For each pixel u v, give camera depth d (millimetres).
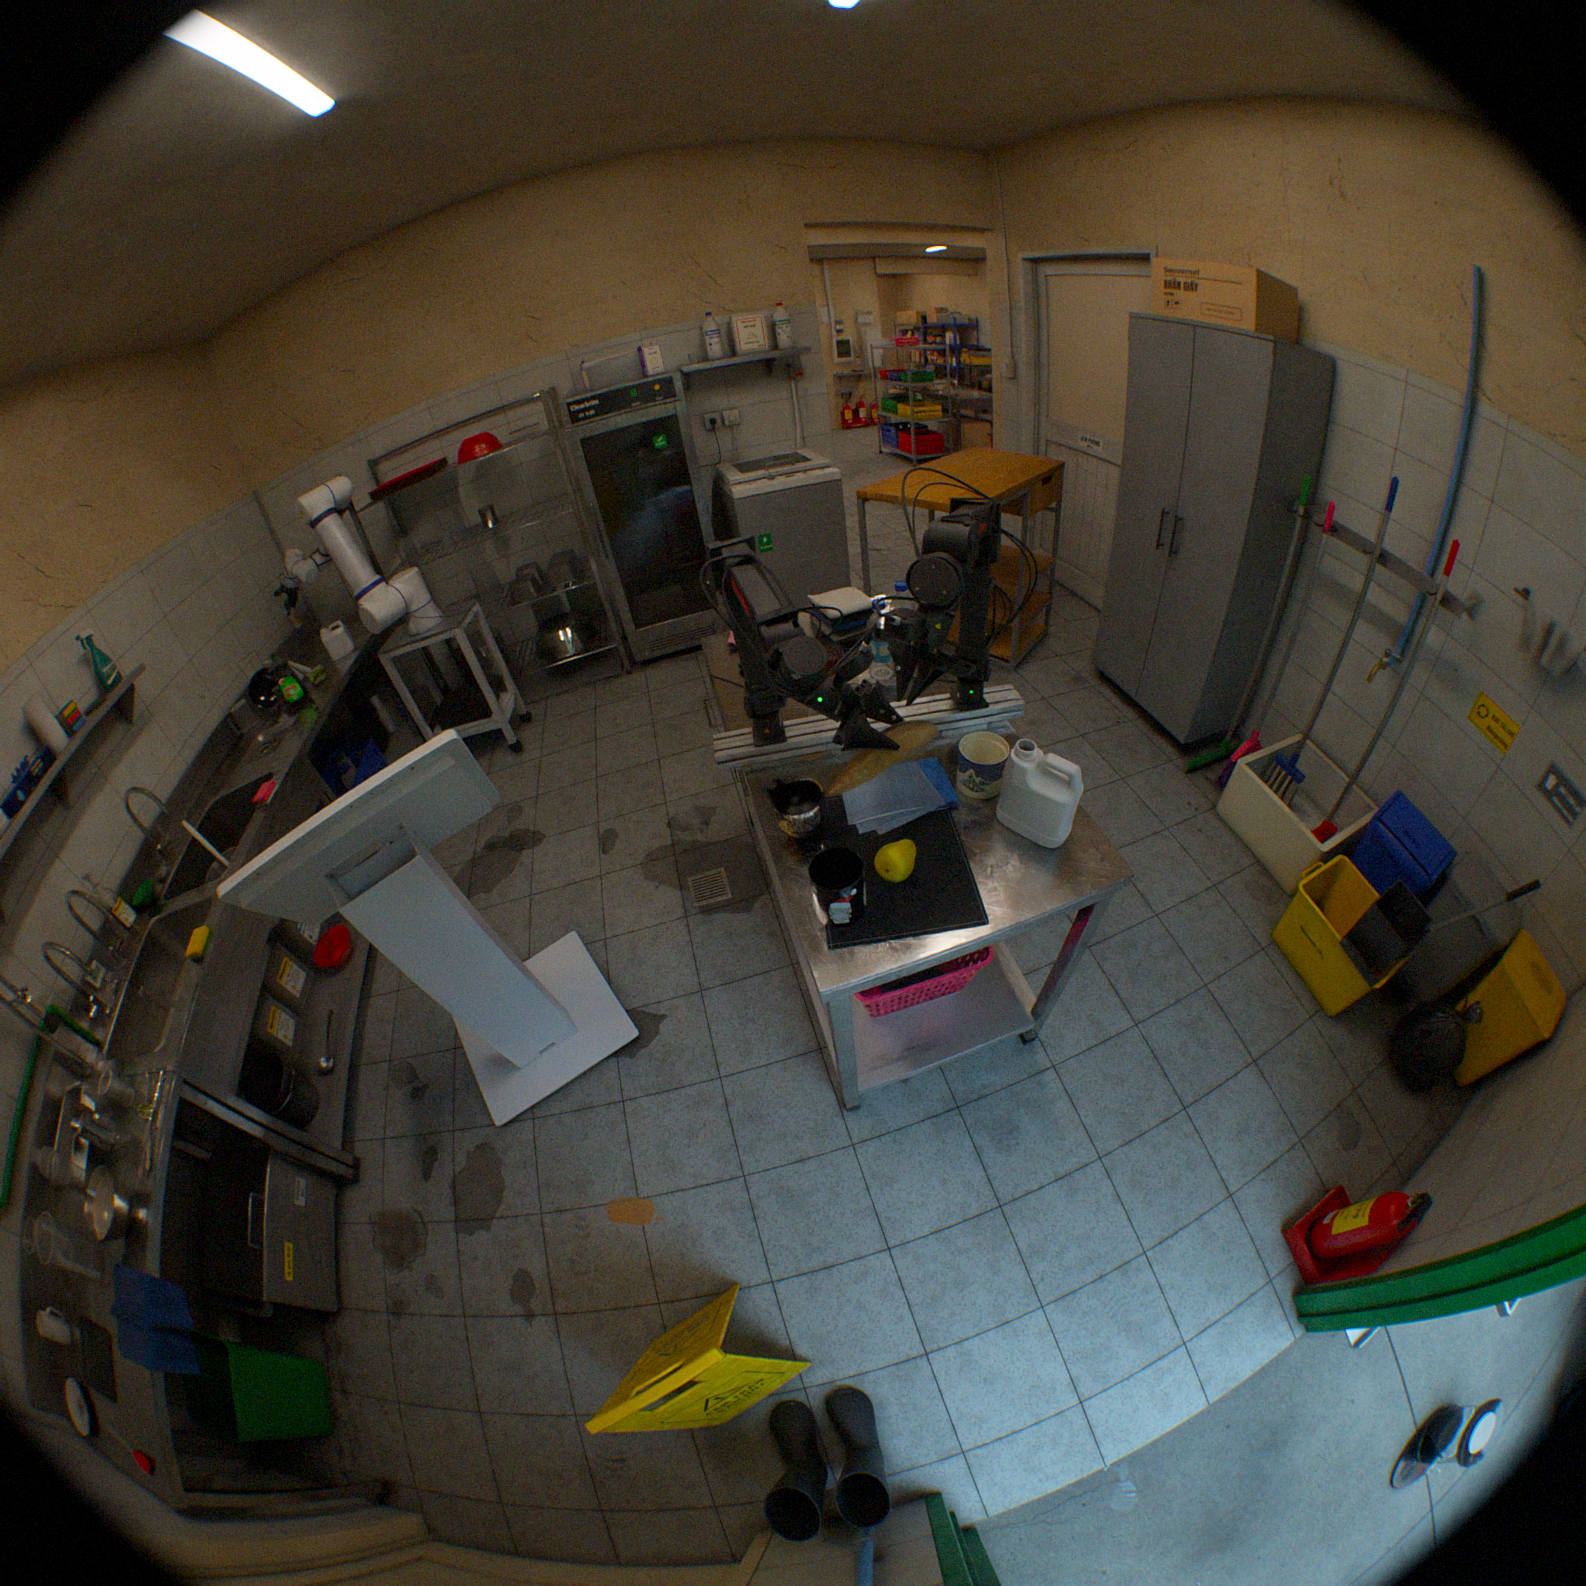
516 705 2924
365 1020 1786
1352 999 1165
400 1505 541
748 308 2402
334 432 2155
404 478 2196
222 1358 608
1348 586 1391
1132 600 2154
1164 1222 1046
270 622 2340
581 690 3169
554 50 598
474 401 2352
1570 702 579
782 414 2870
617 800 2458
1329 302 871
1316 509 1367
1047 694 2586
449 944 1226
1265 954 1494
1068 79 820
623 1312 1092
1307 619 1640
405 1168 1381
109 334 655
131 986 1017
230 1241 855
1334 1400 463
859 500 2098
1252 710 2089
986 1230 1154
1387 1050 1119
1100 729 2367
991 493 1918
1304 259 842
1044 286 2242
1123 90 780
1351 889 1356
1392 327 701
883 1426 828
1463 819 1095
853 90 1165
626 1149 1426
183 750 1622
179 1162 1019
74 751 1007
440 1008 1808
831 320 6848
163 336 1032
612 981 1830
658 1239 1237
